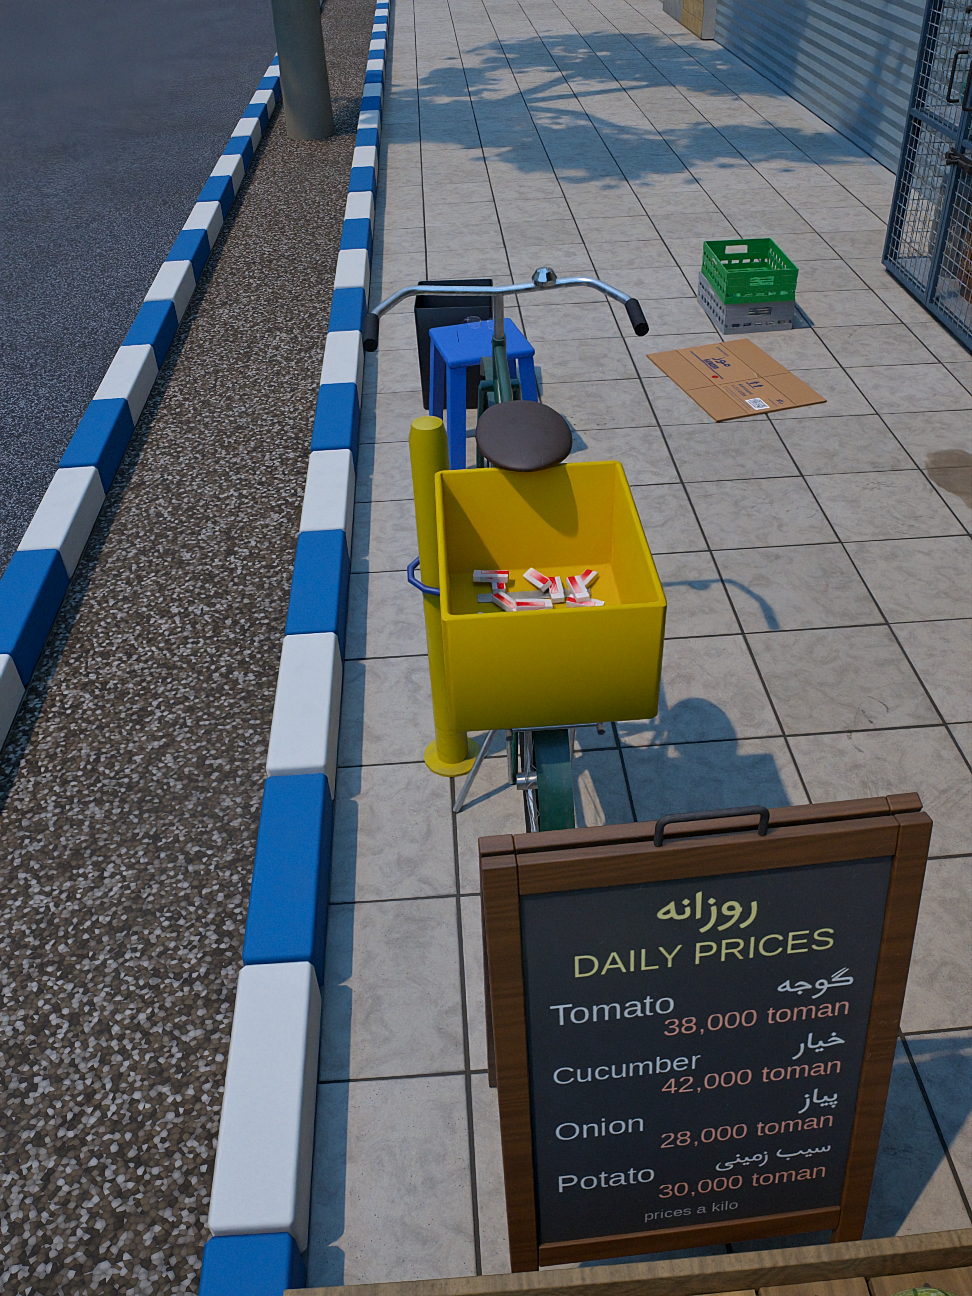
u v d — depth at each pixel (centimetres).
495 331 241.1
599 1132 139.4
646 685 159.7
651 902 123.4
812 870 123.5
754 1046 135.1
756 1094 139.0
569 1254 149.1
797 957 129.2
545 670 156.6
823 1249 121.6
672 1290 122.9
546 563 194.4
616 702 161.4
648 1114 138.8
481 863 119.4
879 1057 137.1
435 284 401.4
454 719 161.6
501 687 158.1
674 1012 131.3
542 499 186.0
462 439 355.1
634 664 157.0
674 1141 141.5
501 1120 135.9
